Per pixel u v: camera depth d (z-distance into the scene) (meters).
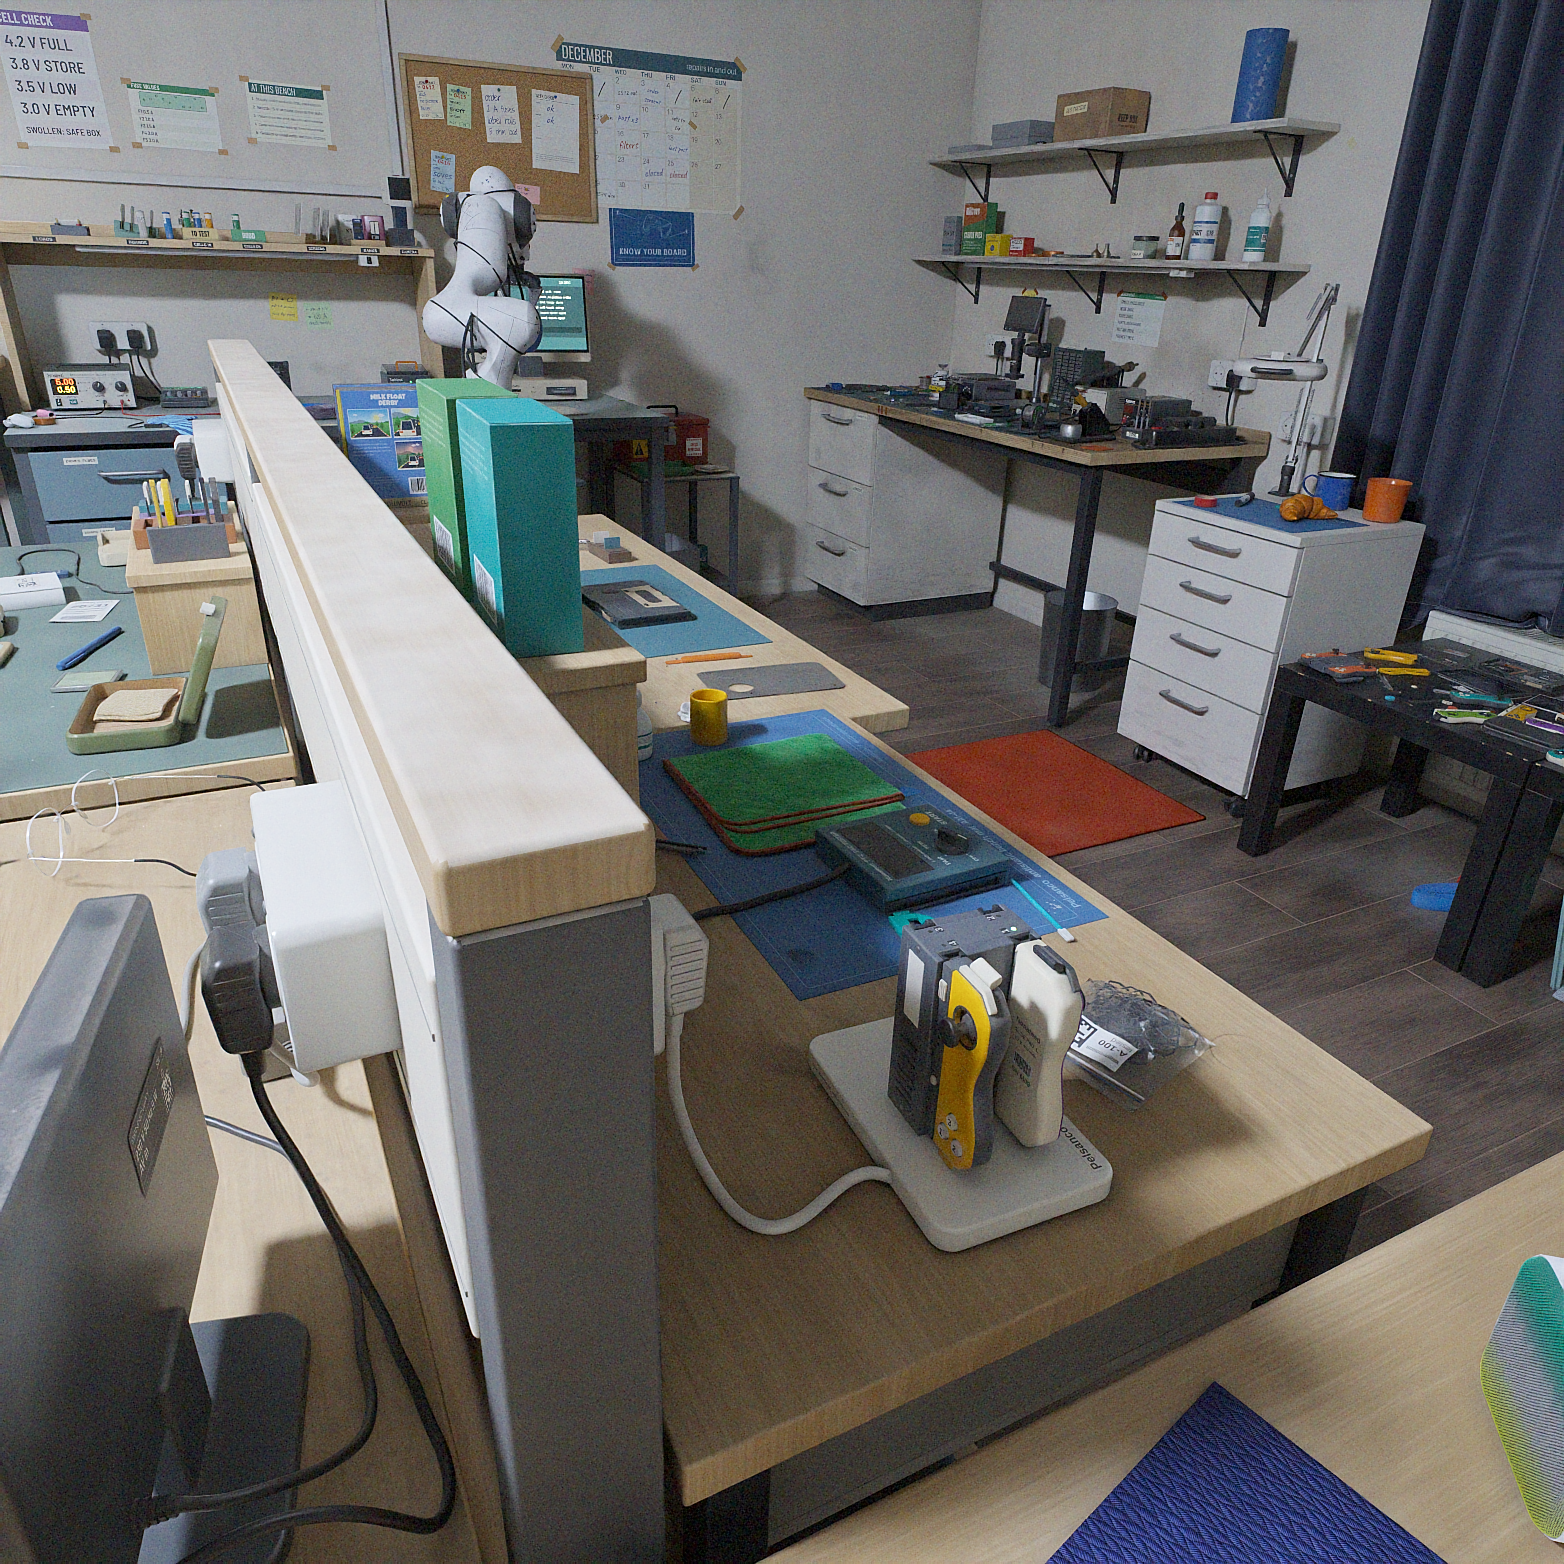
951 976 0.516
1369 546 2.493
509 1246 0.338
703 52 3.541
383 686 0.387
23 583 1.455
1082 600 3.058
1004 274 4.010
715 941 0.752
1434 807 2.817
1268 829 2.522
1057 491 3.951
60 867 0.870
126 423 2.770
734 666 1.354
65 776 0.995
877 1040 0.637
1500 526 2.499
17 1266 0.302
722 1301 0.493
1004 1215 0.523
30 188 2.936
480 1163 0.320
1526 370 2.396
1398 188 2.546
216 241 2.927
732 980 0.712
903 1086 0.573
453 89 3.268
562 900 0.297
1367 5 2.681
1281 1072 0.648
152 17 2.911
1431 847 2.616
